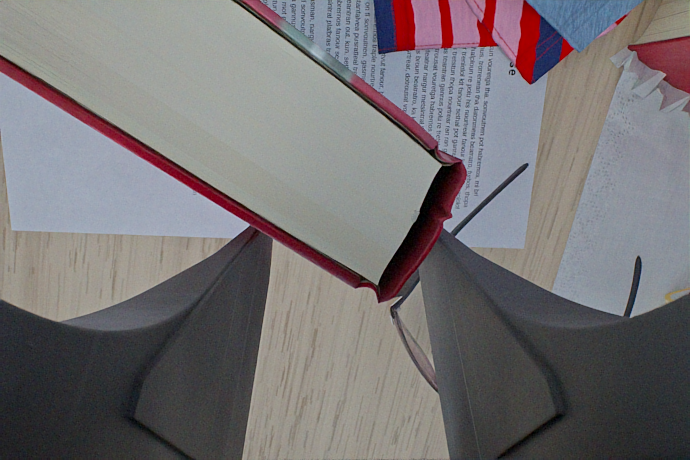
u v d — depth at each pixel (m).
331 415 0.370
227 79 0.112
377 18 0.300
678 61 0.287
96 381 0.054
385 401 0.369
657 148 0.331
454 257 0.111
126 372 0.061
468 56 0.313
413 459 0.382
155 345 0.069
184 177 0.115
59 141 0.316
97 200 0.326
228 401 0.107
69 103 0.110
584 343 0.056
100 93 0.112
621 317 0.073
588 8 0.294
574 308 0.080
